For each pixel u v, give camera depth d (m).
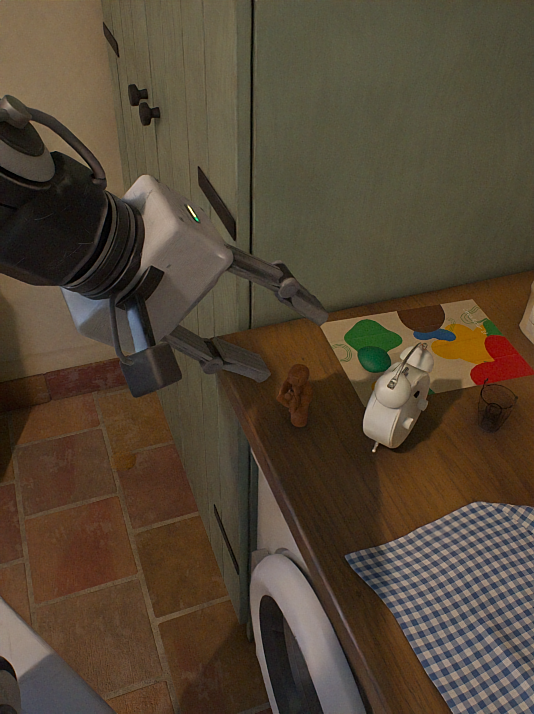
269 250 0.859
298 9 0.683
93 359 2.051
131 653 1.492
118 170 1.708
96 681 1.443
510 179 0.927
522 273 1.045
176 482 1.856
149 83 1.135
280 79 0.723
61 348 1.985
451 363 0.879
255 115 0.739
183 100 0.936
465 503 0.709
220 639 1.521
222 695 1.428
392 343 0.907
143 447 1.950
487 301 0.986
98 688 1.432
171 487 1.843
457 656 0.583
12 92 1.506
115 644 1.506
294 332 0.920
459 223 0.945
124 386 2.140
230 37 0.694
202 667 1.472
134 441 1.965
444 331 0.929
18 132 0.329
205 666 1.474
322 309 0.548
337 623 0.625
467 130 0.850
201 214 0.447
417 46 0.754
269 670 1.146
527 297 0.997
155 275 0.409
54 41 1.472
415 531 0.679
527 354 0.897
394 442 0.726
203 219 0.441
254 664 1.480
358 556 0.656
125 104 1.420
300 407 0.756
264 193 0.804
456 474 0.739
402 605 0.619
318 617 0.859
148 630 1.534
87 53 1.511
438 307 0.971
